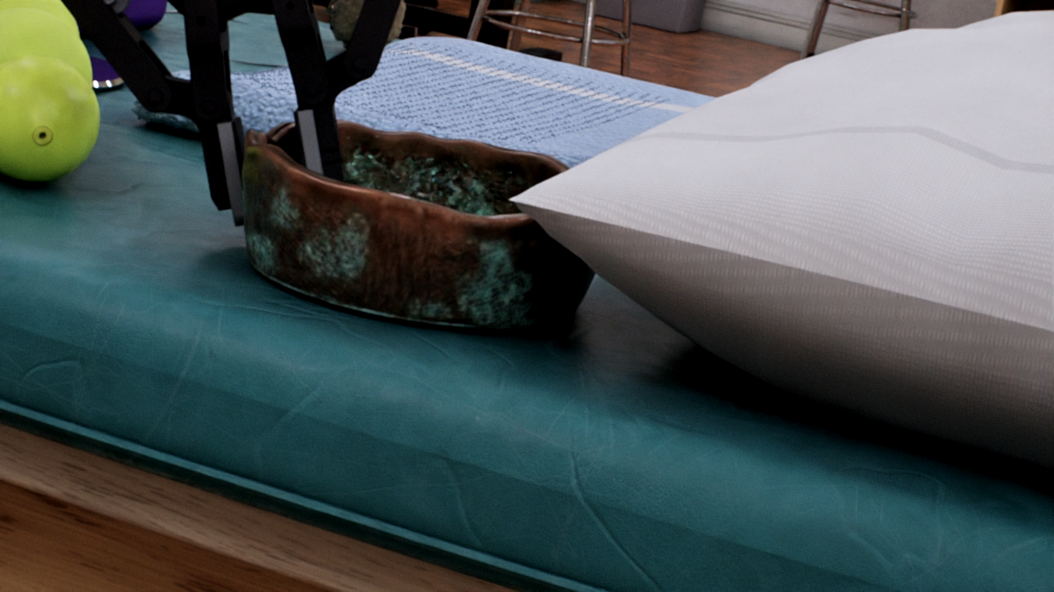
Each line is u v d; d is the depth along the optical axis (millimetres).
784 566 660
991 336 659
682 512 671
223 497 752
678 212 686
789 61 7190
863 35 7454
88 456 770
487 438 692
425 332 744
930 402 683
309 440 713
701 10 7539
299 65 798
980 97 740
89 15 793
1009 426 676
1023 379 660
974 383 669
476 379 706
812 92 764
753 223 679
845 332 677
